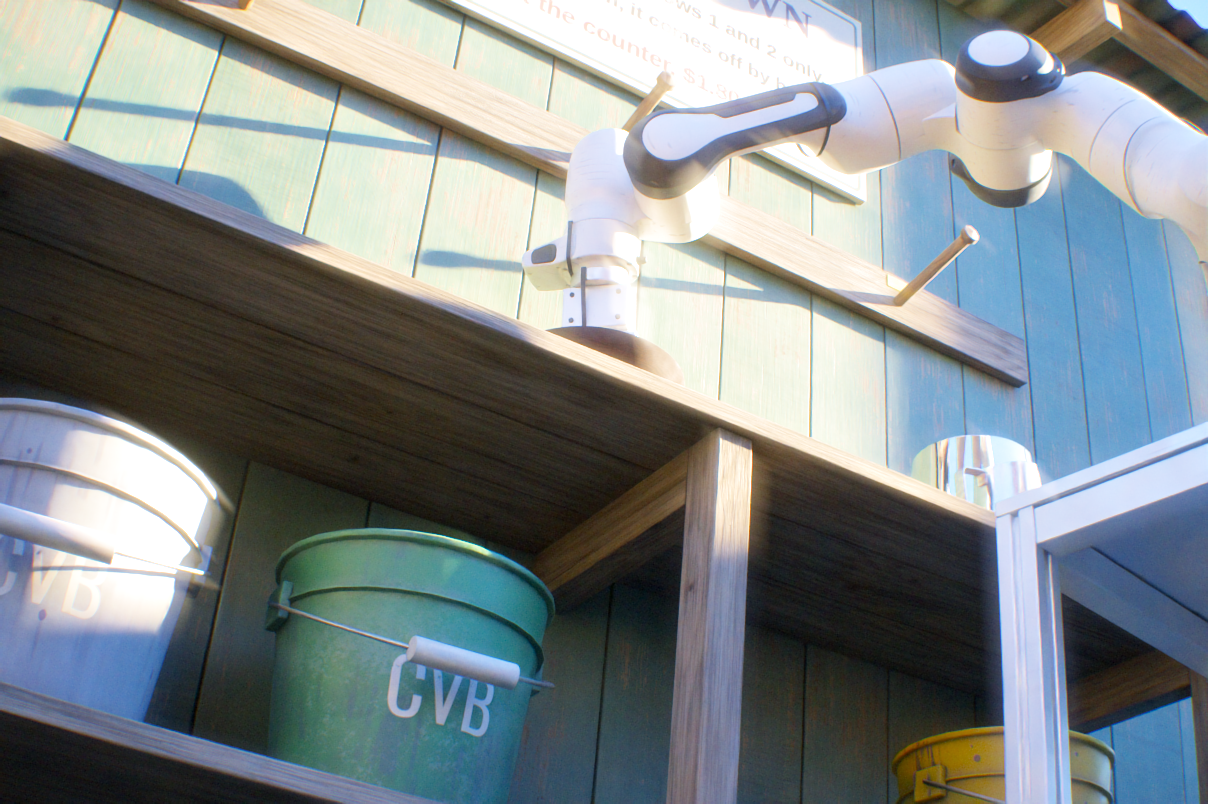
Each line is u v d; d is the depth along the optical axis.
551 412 1.333
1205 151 1.357
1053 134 1.593
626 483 1.438
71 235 1.152
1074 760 1.477
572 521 1.519
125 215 1.124
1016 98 1.557
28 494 1.026
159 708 1.311
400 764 1.113
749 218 1.983
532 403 1.322
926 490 1.427
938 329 2.104
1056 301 2.340
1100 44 2.670
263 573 1.425
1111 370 2.346
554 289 1.696
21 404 1.049
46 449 1.043
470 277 1.715
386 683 1.137
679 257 1.913
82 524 1.035
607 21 2.011
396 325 1.231
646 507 1.401
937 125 1.650
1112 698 1.731
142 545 1.068
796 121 1.592
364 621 1.159
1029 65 1.546
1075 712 1.778
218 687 1.351
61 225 1.141
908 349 2.086
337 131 1.699
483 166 1.797
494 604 1.200
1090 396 2.283
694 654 1.232
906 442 2.002
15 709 0.891
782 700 1.703
